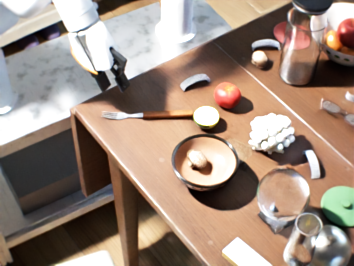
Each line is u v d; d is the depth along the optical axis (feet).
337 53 5.263
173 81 5.326
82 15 4.461
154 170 4.713
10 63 6.158
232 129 5.016
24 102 5.828
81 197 6.912
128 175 4.713
